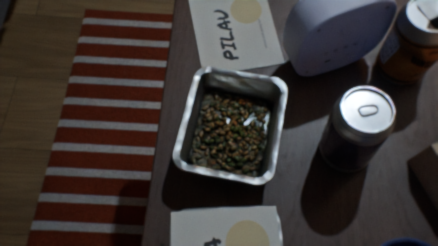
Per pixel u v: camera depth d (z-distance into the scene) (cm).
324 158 58.9
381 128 50.2
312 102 64.4
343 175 59.6
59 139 110.9
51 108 115.3
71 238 100.6
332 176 59.6
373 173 59.7
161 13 128.1
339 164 57.0
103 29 125.1
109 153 109.2
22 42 124.0
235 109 62.0
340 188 58.9
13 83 118.5
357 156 53.9
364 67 66.8
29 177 107.4
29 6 129.3
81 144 110.3
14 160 109.3
